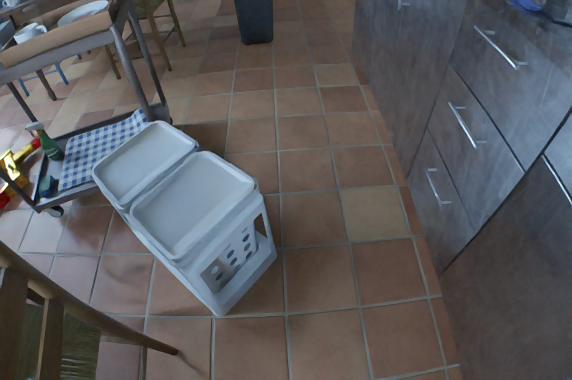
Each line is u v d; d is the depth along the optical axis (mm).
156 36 1780
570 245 420
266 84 1835
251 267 1047
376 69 1471
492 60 600
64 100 1900
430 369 869
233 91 1805
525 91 511
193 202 818
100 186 904
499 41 562
